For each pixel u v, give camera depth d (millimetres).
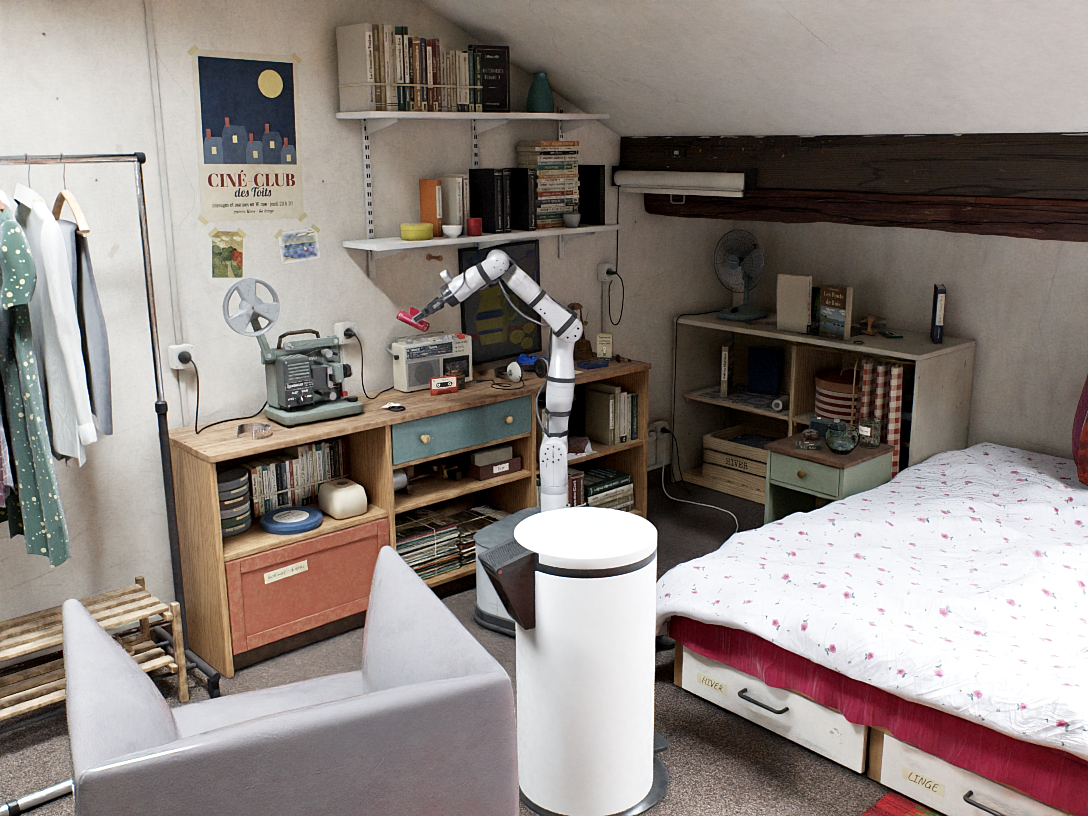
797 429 4681
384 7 3680
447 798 1805
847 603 2841
